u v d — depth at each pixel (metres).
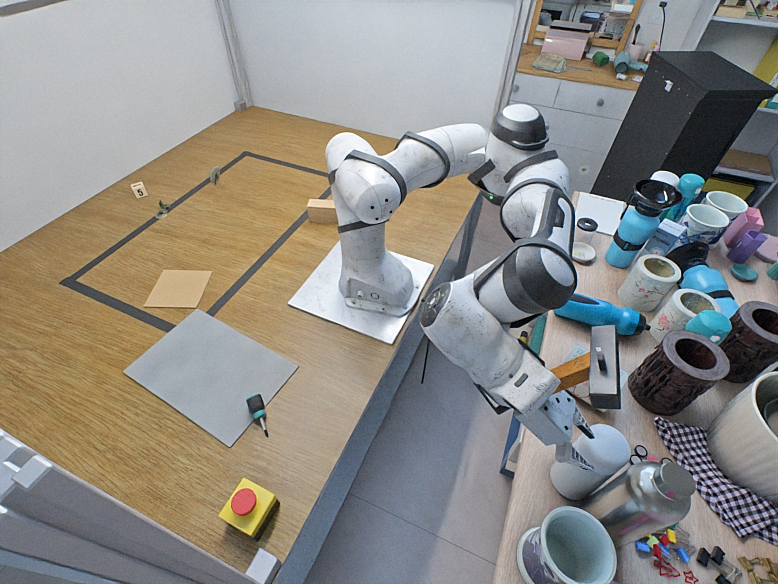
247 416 0.838
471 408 1.693
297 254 1.181
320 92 1.670
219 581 0.483
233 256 1.172
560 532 0.696
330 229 1.261
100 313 1.024
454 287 0.542
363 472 1.514
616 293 1.133
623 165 1.868
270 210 1.324
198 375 0.902
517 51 1.236
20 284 1.088
